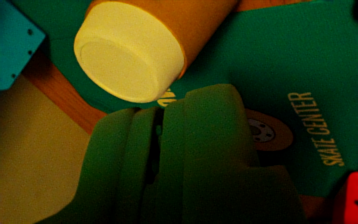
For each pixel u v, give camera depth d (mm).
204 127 53
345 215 380
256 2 271
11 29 357
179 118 57
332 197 484
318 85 315
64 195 559
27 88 503
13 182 493
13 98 488
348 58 279
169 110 60
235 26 294
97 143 58
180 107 60
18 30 361
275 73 323
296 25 271
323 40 275
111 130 59
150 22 167
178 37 172
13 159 491
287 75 320
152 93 180
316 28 268
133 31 163
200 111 56
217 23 196
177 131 55
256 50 307
